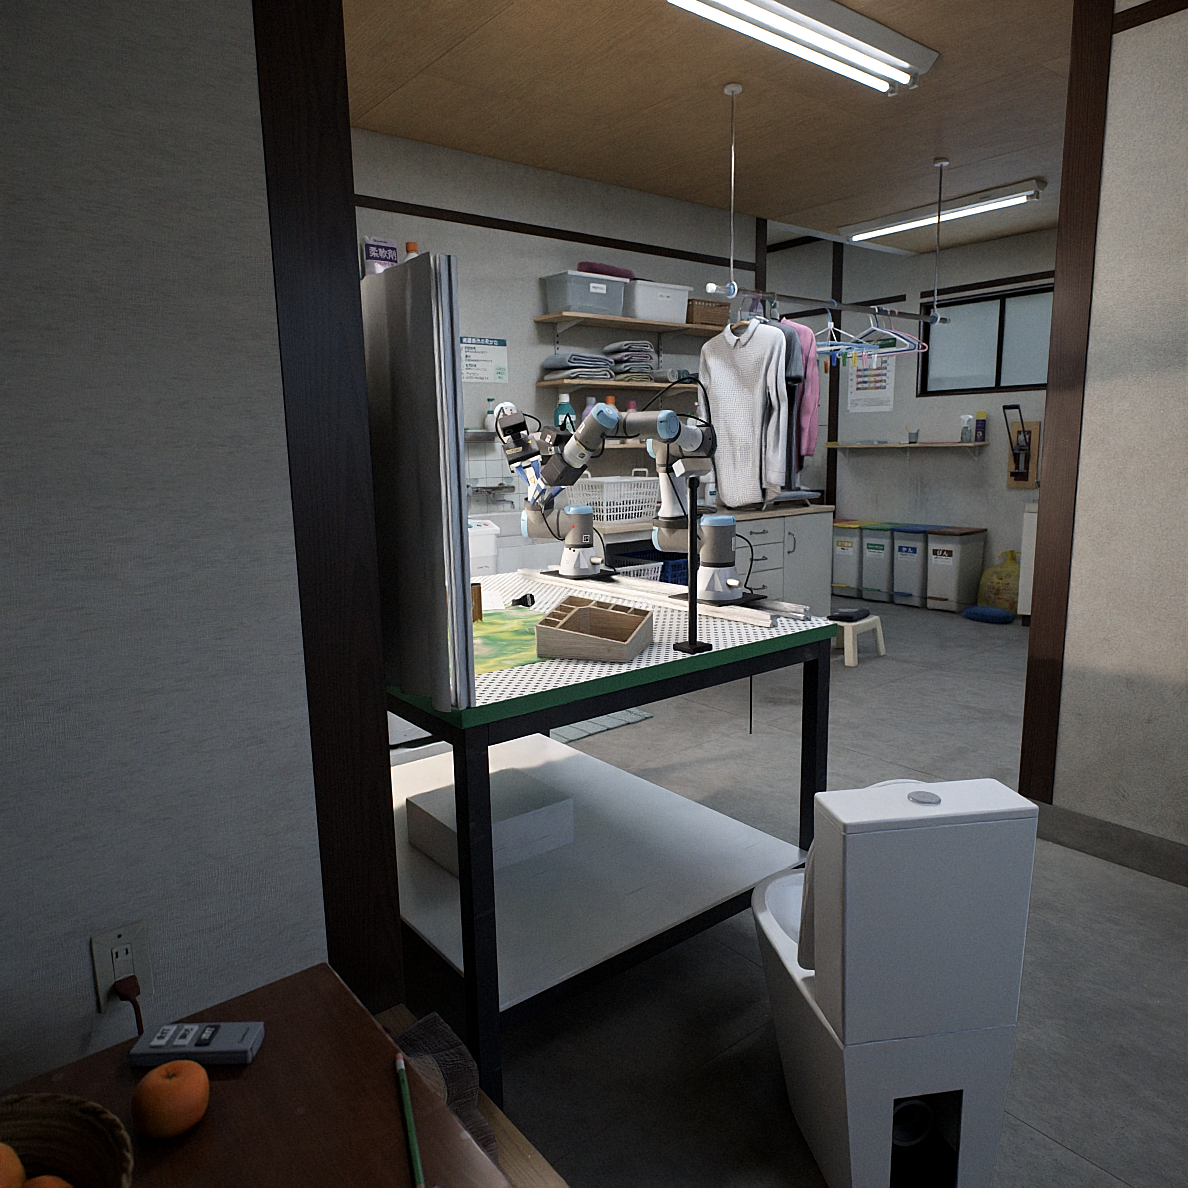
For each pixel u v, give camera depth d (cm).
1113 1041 176.4
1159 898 230.4
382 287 142.3
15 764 110.4
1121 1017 183.7
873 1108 129.7
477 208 405.3
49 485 109.0
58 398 108.4
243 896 131.3
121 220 110.3
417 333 133.1
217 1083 80.2
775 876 177.3
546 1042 179.5
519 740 295.2
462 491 136.0
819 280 710.3
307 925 138.4
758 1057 173.9
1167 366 224.5
